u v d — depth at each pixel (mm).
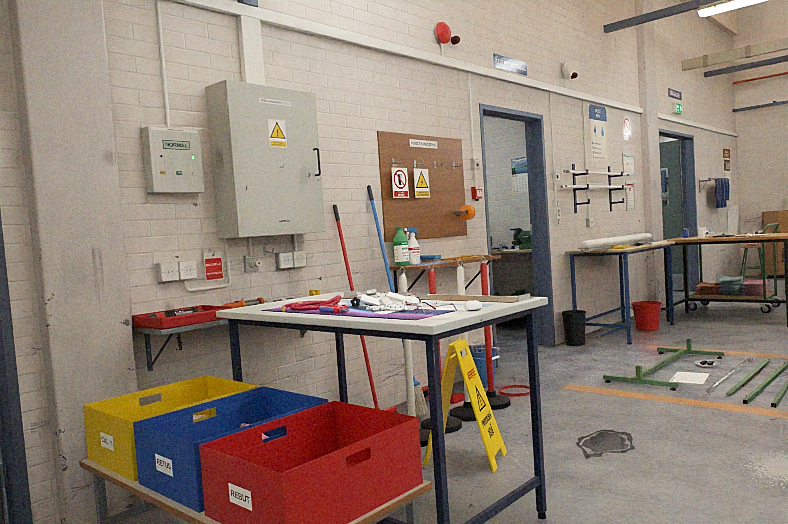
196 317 2751
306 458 1994
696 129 8870
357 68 3908
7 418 2490
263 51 3383
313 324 2244
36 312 2541
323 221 3435
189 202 3049
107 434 2129
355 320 2100
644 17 6312
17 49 2451
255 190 3108
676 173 8866
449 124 4601
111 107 2687
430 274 3547
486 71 4897
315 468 1547
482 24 4935
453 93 4642
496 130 7400
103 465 2175
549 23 5738
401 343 4180
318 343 3645
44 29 2493
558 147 5837
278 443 1914
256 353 3326
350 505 1633
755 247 9543
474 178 4808
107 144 2671
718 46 9724
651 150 7335
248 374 3287
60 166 2531
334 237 3748
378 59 4049
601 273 6494
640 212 7297
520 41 5357
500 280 7545
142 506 2373
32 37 2461
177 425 2096
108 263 2668
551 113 5705
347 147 3836
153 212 2913
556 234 5788
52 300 2503
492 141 7451
